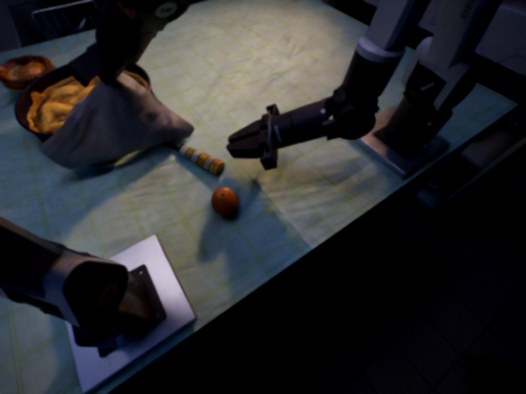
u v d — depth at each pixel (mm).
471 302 1133
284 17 854
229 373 986
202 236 415
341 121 355
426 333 1065
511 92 1039
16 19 1137
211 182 475
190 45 749
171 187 468
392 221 1354
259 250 402
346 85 336
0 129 550
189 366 997
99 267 213
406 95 448
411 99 442
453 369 997
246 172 489
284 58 713
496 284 1177
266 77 662
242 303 1125
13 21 1046
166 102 603
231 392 953
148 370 989
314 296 1143
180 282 375
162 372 986
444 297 1144
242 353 1022
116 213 438
